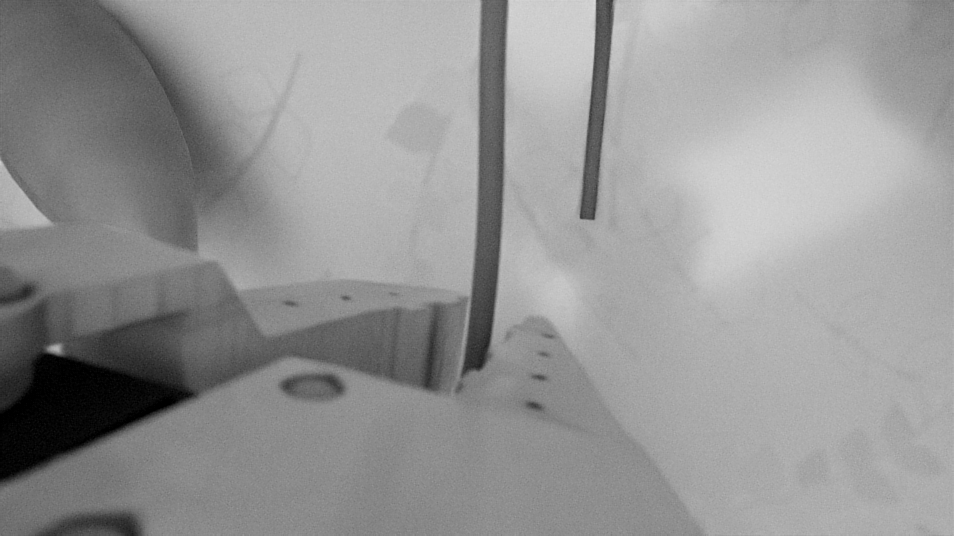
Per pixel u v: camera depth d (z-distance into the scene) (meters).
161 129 0.174
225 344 0.071
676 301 0.182
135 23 0.213
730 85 0.172
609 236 0.184
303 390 0.052
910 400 0.171
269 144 0.207
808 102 0.168
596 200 0.184
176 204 0.167
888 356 0.171
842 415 0.175
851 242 0.169
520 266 0.192
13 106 0.168
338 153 0.202
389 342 0.102
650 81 0.176
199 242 0.218
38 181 0.165
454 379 0.121
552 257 0.189
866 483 0.176
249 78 0.206
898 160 0.164
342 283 0.110
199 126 0.212
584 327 0.190
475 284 0.105
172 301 0.063
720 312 0.180
